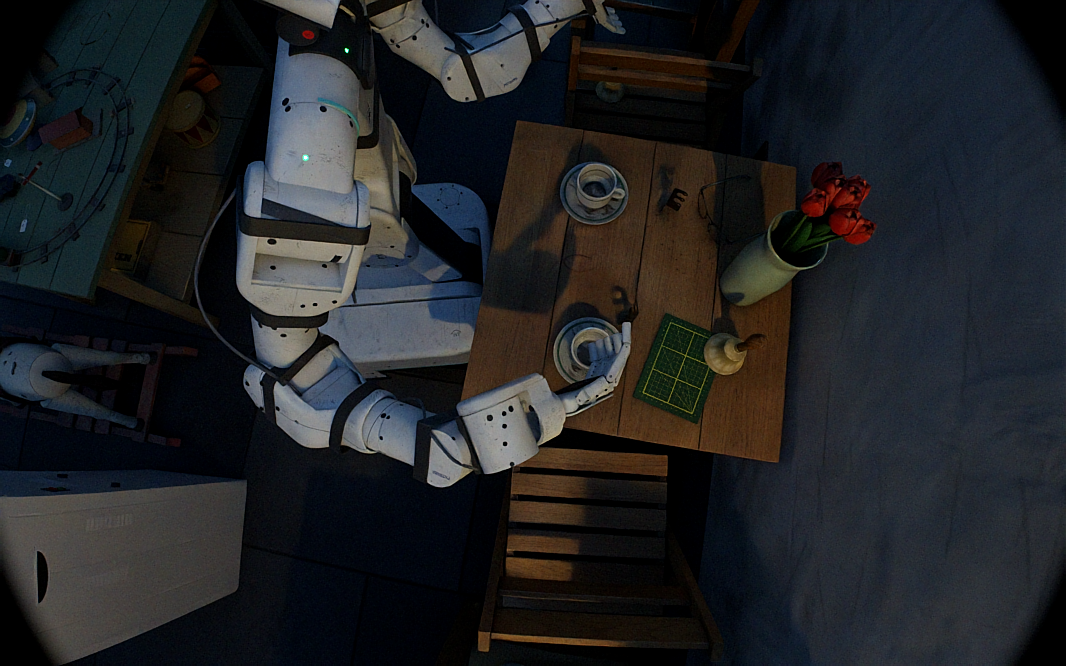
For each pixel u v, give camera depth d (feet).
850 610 2.188
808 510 2.758
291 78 1.762
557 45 6.475
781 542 2.990
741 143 5.081
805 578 2.637
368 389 2.325
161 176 5.163
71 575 2.957
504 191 3.418
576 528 5.299
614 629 2.815
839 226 2.051
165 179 5.237
